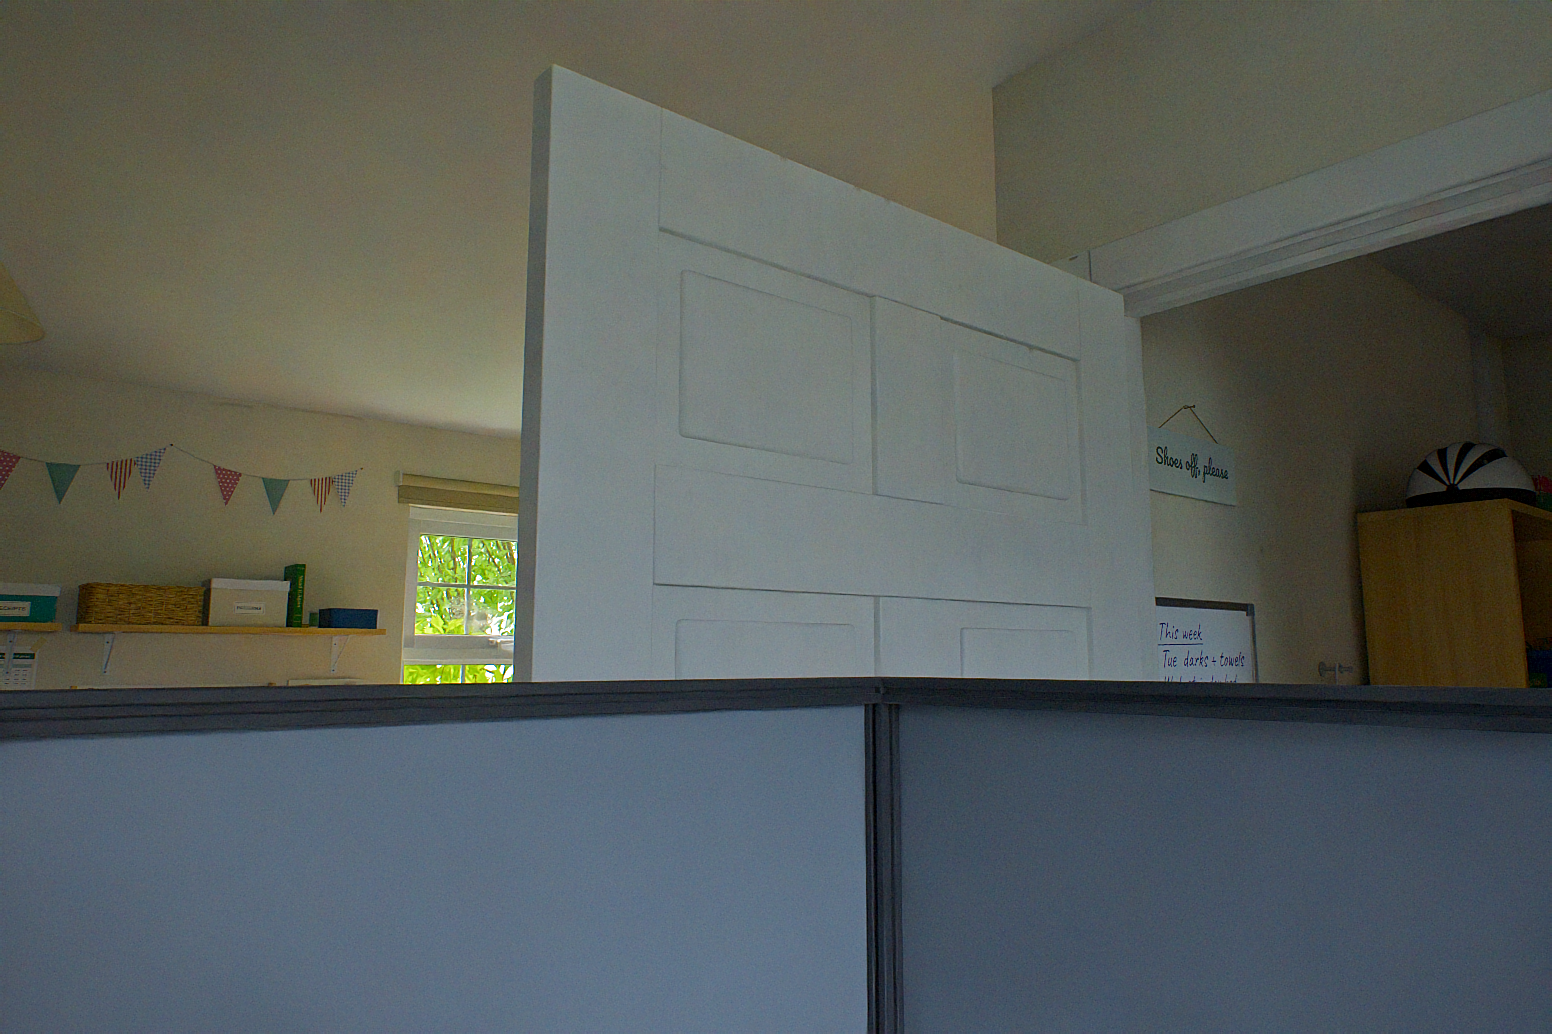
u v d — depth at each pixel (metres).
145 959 0.486
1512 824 0.488
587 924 0.633
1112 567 1.269
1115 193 1.390
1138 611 1.296
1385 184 1.111
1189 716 0.597
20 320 1.829
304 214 2.025
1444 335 2.520
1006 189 1.537
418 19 1.407
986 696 0.716
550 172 0.815
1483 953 0.493
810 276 0.995
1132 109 1.381
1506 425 2.771
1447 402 2.480
